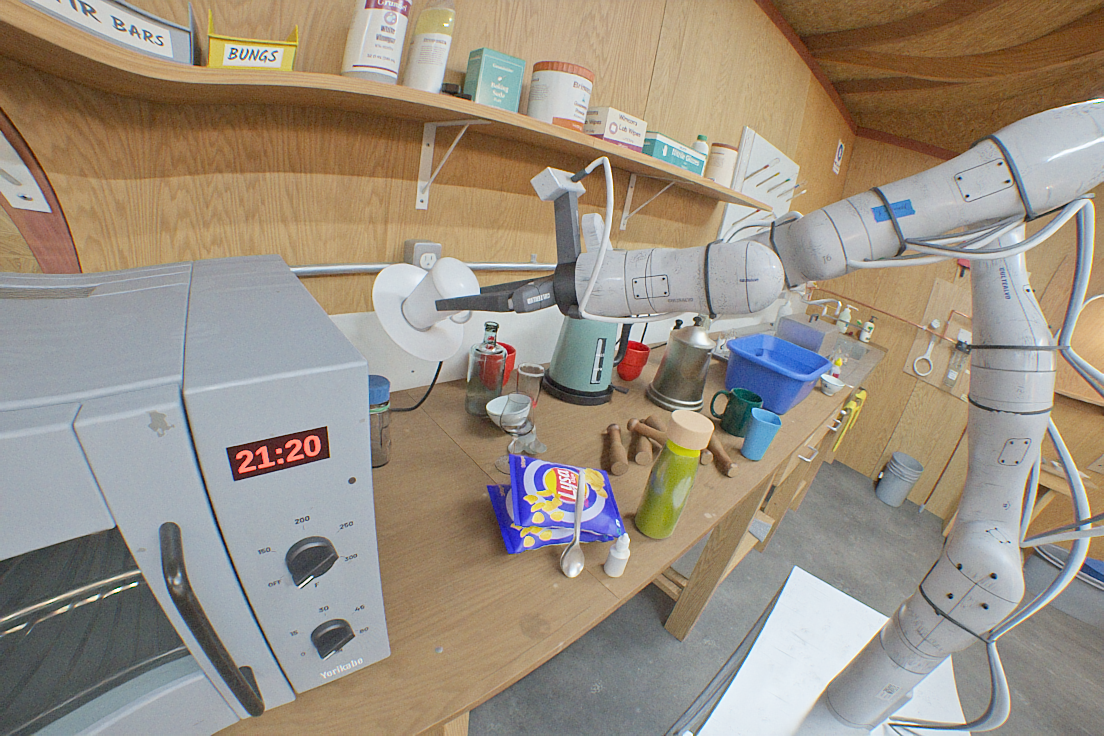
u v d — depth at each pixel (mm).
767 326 2203
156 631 238
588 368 963
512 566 530
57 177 366
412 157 720
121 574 191
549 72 686
